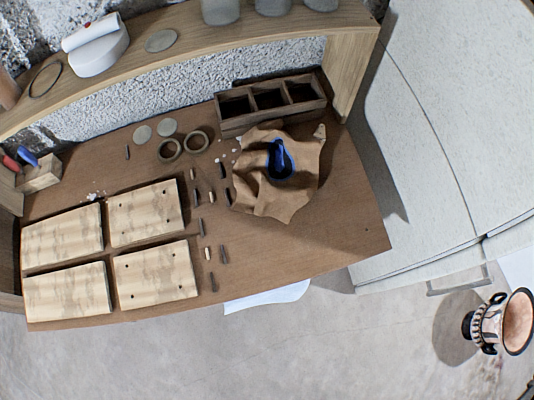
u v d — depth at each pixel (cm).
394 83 73.1
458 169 56.4
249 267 73.5
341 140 86.0
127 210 76.2
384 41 70.3
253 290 71.6
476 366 132.8
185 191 80.1
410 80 65.4
